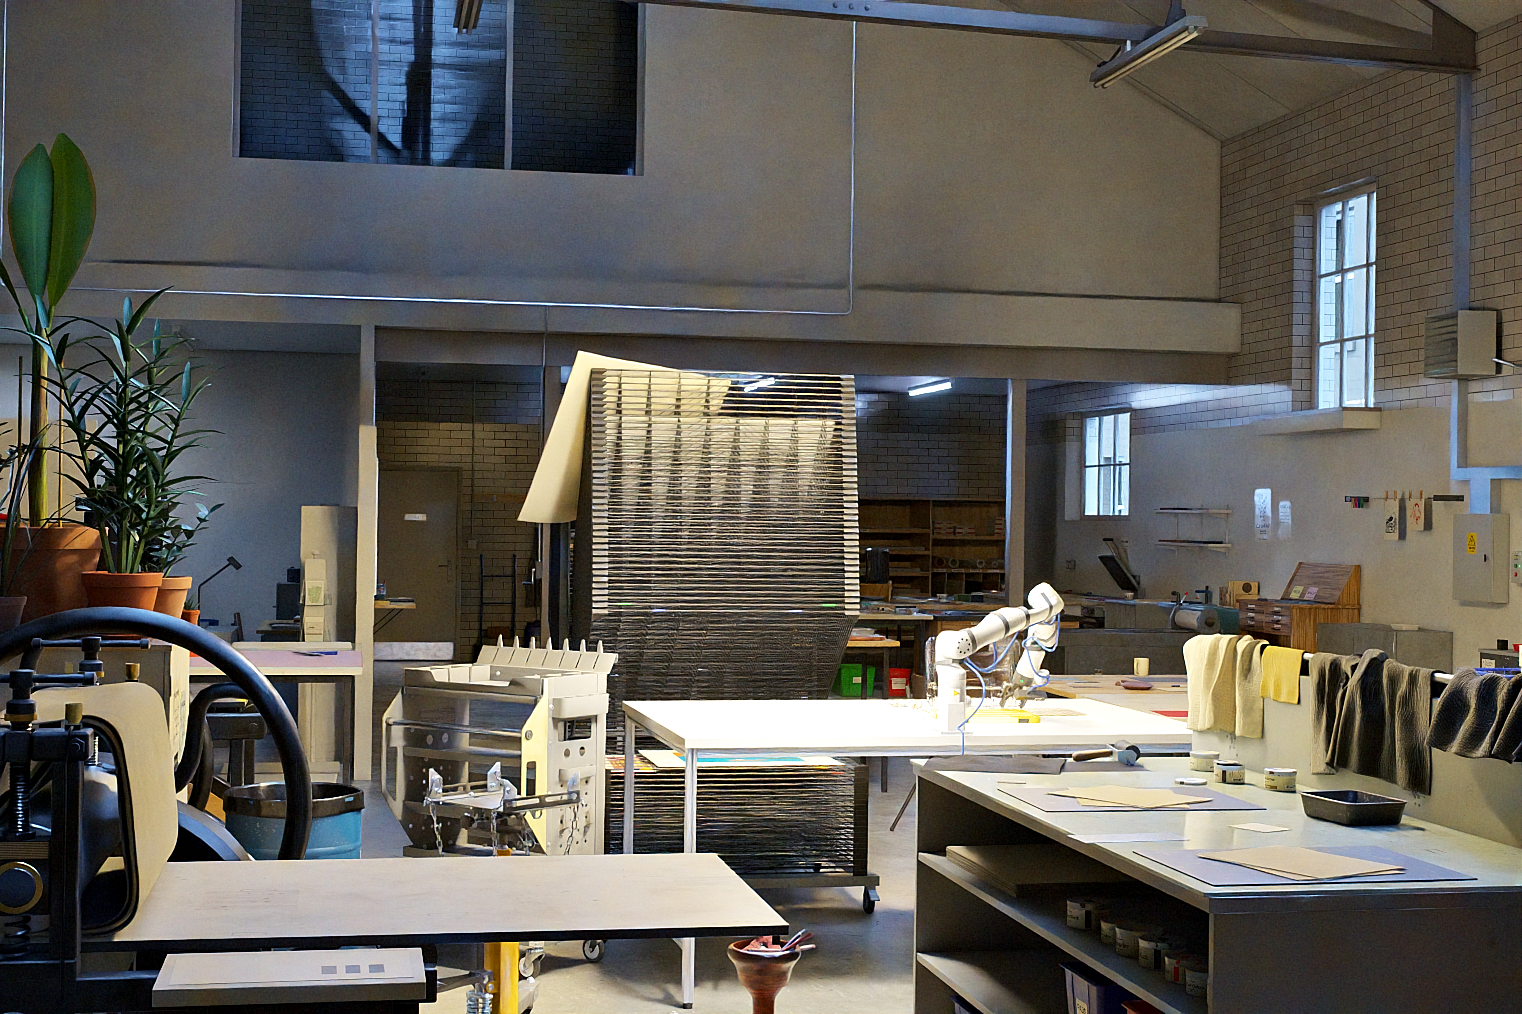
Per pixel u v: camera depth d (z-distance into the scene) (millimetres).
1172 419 18176
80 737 3425
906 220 16727
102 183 15544
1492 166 13086
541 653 7530
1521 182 12755
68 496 11802
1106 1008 4644
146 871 3672
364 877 4164
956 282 16805
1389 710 4987
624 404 8498
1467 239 13337
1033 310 16457
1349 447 14918
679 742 6690
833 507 8842
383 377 21528
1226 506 16987
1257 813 4914
